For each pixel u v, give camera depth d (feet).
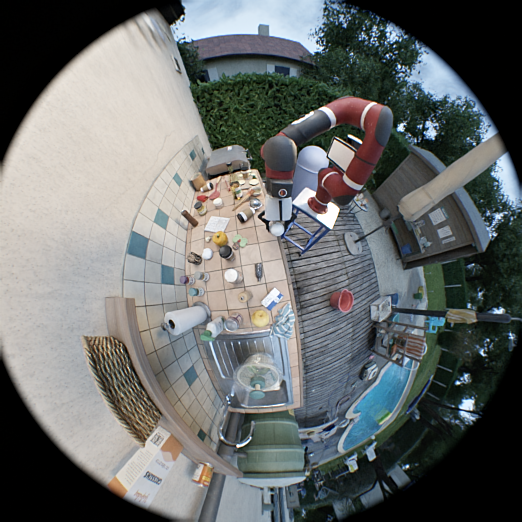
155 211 1.117
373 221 5.158
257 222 2.038
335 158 1.066
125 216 0.614
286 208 1.090
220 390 1.167
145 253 0.951
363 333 3.407
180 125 0.977
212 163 2.314
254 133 3.370
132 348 0.213
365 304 3.873
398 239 3.871
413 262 2.958
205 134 2.720
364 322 3.593
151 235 1.072
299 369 1.279
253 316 1.432
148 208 0.956
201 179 2.156
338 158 1.007
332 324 3.891
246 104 1.571
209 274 1.845
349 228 5.058
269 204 1.063
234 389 1.189
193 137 1.828
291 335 1.438
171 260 1.520
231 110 1.760
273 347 1.476
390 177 2.836
